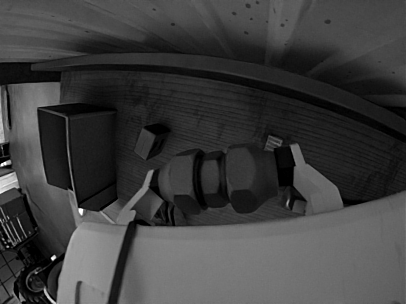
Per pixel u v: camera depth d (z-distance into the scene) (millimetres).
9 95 2310
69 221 2403
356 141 221
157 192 114
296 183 88
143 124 331
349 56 136
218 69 168
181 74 263
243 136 280
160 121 318
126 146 360
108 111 316
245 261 53
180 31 215
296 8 79
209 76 223
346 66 174
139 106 322
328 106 181
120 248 74
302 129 247
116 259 70
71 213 2264
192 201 93
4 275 5116
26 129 2199
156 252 67
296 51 198
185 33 226
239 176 83
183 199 93
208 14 146
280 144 249
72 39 260
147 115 323
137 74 304
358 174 233
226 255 57
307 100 199
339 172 244
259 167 83
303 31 135
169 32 233
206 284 52
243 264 53
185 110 297
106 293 59
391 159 203
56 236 3065
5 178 2890
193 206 97
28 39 186
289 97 240
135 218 96
